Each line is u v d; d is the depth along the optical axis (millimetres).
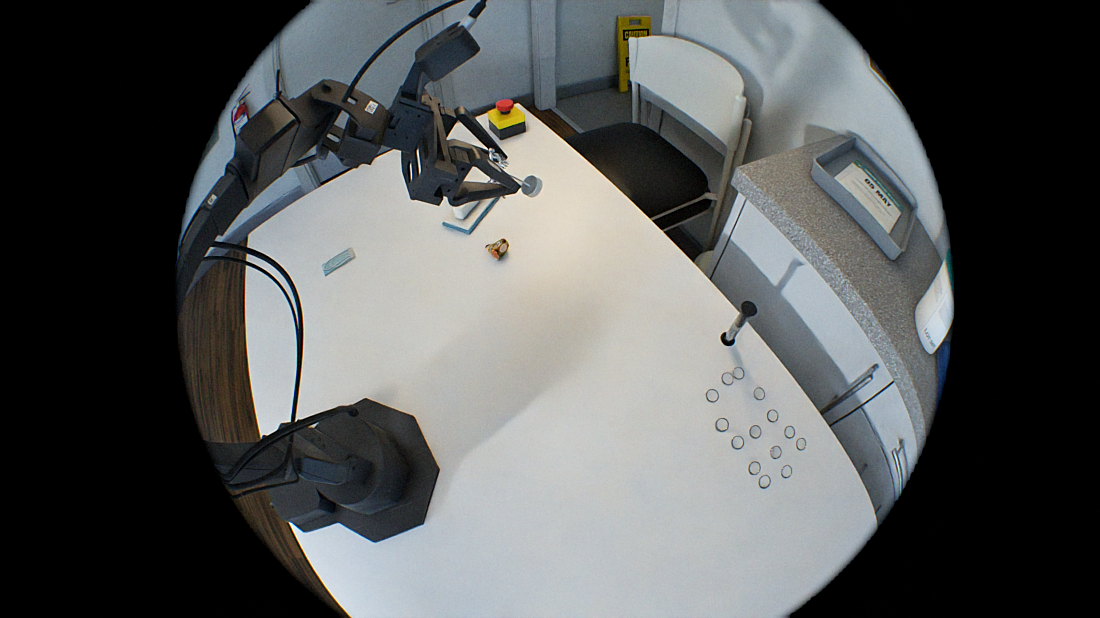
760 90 901
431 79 257
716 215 1195
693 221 1511
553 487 455
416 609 338
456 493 446
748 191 577
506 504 441
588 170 790
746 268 717
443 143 301
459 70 1891
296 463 277
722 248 761
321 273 644
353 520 400
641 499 444
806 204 535
